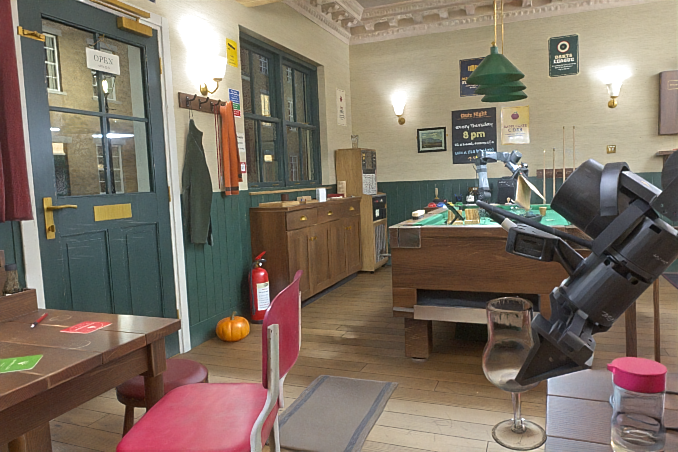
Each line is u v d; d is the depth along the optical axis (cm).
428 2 552.5
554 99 542.0
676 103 492.6
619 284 45.7
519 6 541.0
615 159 526.3
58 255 245.0
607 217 45.7
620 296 46.1
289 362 99.6
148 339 127.5
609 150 526.5
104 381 120.2
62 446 214.8
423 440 208.4
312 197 520.4
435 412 232.7
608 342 316.4
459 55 573.7
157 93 309.5
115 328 132.4
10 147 206.3
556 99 541.3
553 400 80.7
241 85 396.9
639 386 61.4
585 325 48.0
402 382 268.3
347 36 604.3
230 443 94.5
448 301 287.9
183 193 327.8
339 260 500.1
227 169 367.8
